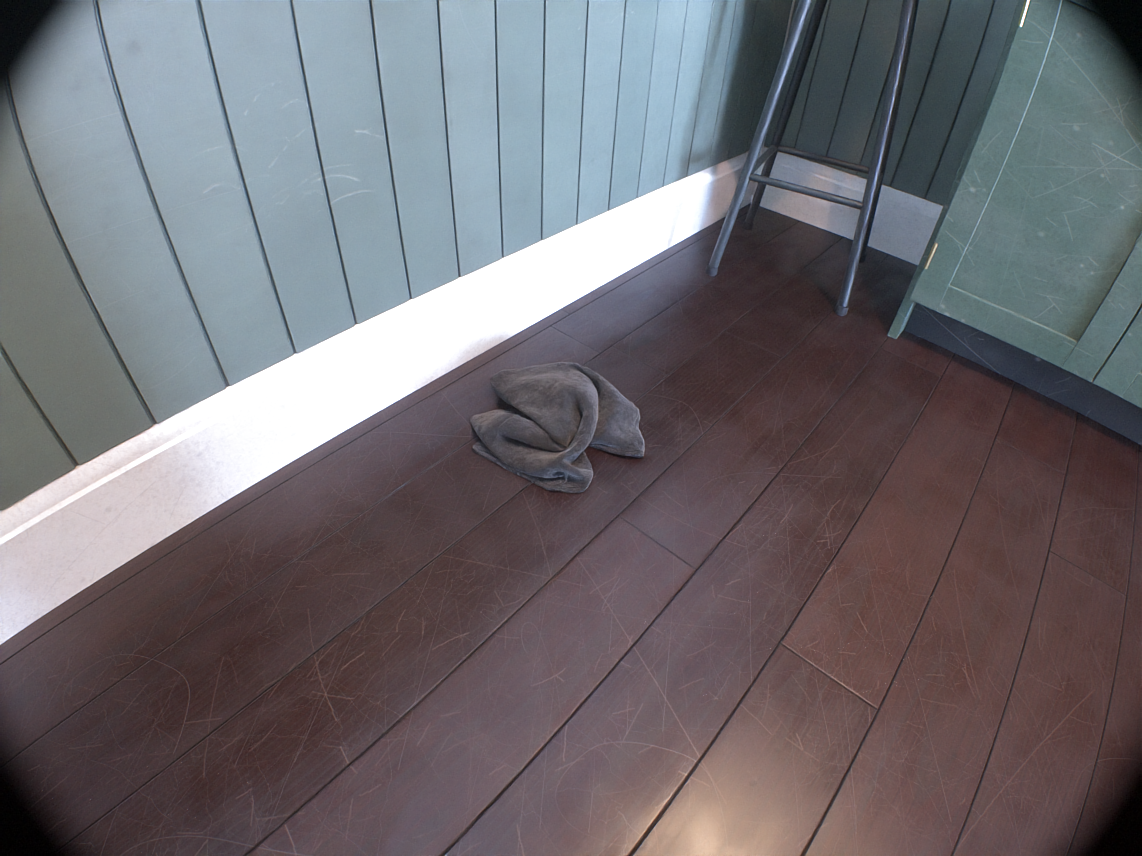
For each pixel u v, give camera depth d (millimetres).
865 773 554
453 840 501
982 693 615
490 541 747
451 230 863
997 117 822
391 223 777
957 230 949
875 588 718
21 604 594
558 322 1127
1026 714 595
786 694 616
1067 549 769
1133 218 757
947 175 1259
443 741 567
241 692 586
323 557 717
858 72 1273
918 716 597
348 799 520
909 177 1319
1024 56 751
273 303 700
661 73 1053
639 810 528
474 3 699
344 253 744
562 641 652
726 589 710
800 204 1530
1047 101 766
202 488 734
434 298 900
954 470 878
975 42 1082
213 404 699
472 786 537
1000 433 948
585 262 1153
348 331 812
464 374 996
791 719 596
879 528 789
